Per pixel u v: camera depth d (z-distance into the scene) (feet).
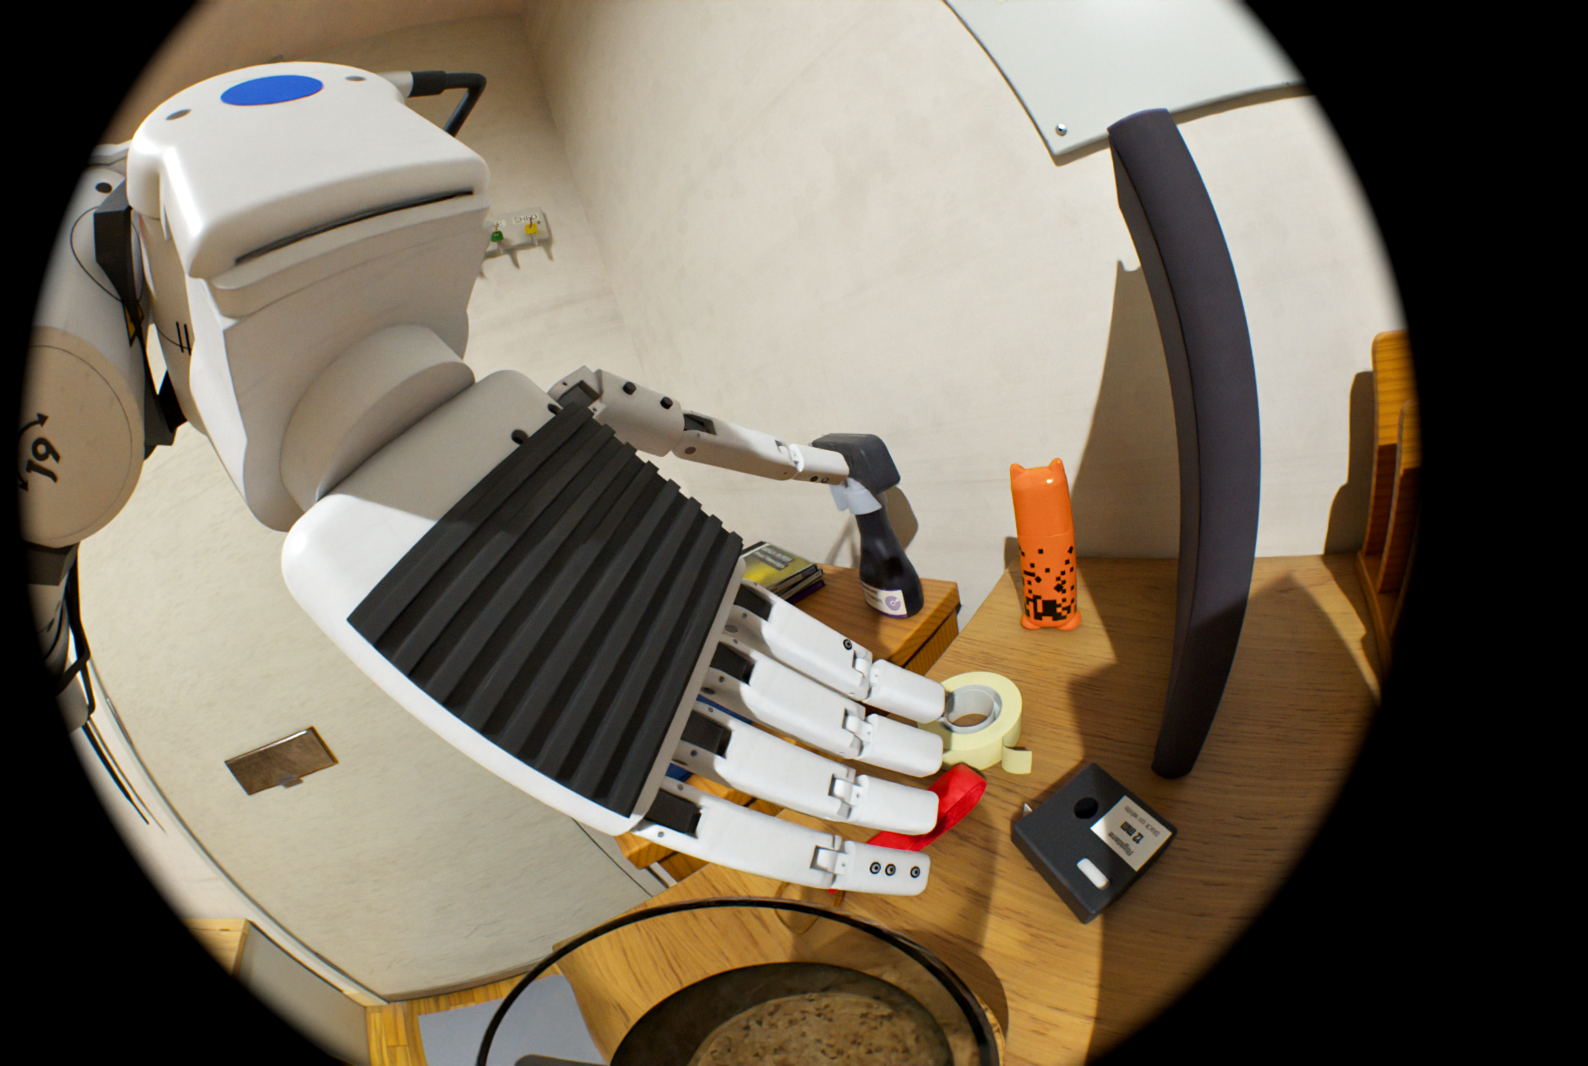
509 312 2.146
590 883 2.019
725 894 0.428
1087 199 0.546
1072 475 0.819
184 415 0.197
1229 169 0.236
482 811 1.790
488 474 0.257
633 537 0.299
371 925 1.082
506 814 1.860
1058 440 0.827
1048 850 0.266
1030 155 0.597
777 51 0.917
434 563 0.202
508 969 1.485
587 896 1.985
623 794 0.192
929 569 1.319
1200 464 0.227
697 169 1.453
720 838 0.225
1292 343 0.251
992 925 0.231
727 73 1.100
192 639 0.976
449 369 0.256
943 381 1.050
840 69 0.819
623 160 1.820
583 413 0.331
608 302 2.444
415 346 0.229
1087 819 0.269
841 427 1.432
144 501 0.844
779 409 1.663
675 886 0.461
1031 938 0.183
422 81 0.245
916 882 0.231
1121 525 0.730
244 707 1.115
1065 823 0.285
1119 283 0.571
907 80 0.708
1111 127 0.178
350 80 0.172
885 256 1.033
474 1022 0.868
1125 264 0.541
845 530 1.607
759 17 0.875
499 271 2.115
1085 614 0.656
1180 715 0.248
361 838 1.324
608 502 0.308
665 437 0.452
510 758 0.184
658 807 0.228
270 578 1.368
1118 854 0.195
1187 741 0.231
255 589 1.304
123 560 0.673
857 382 1.301
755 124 1.140
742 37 0.967
